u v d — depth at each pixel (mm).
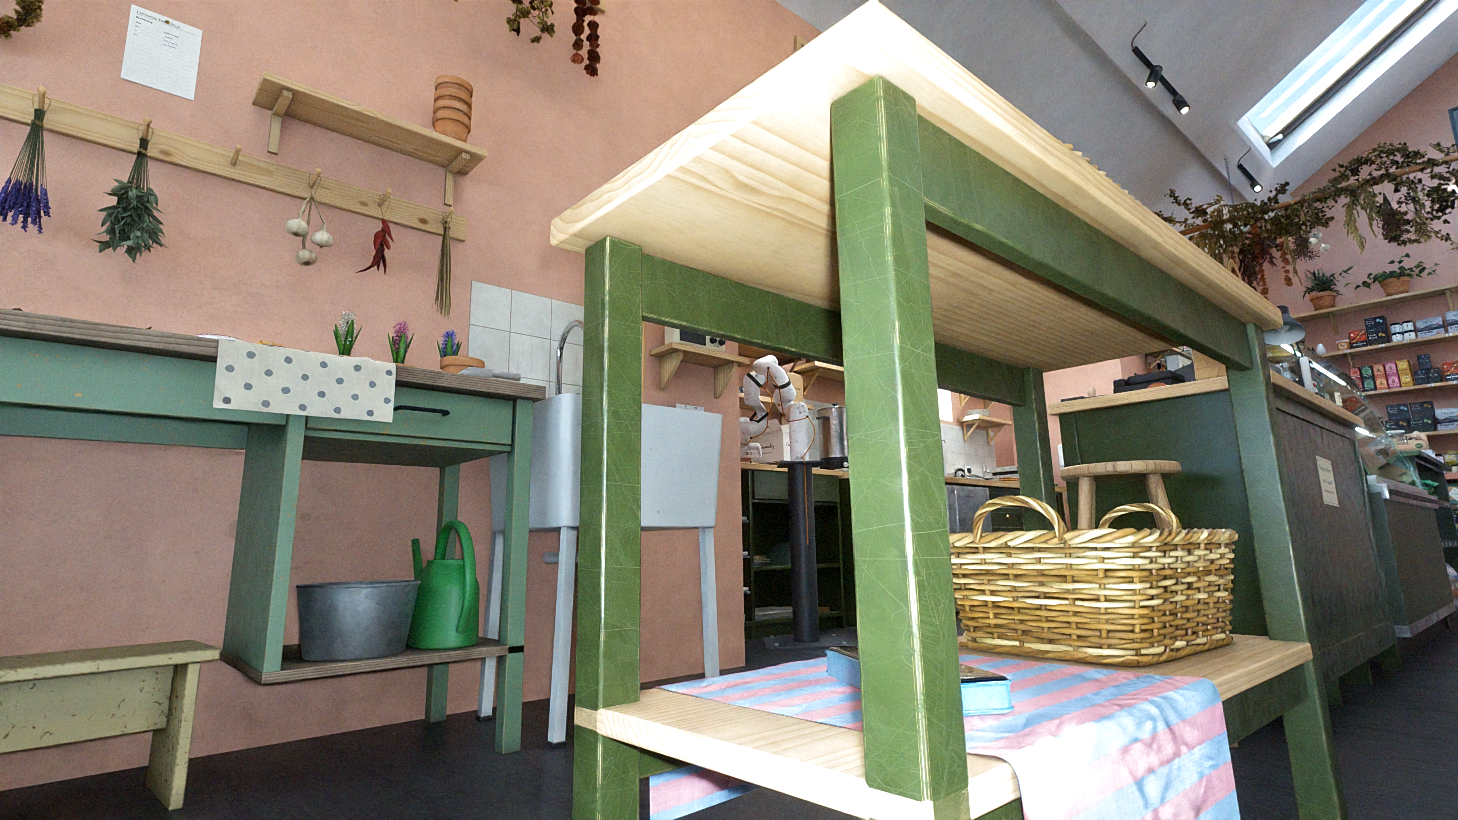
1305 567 1991
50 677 1298
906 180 494
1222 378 2035
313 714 1928
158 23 1946
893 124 494
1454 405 6278
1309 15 5423
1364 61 6394
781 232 742
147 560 1756
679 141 607
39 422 1630
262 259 2018
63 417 1657
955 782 423
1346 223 5440
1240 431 1076
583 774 655
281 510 1494
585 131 2821
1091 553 837
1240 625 1963
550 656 2387
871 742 436
